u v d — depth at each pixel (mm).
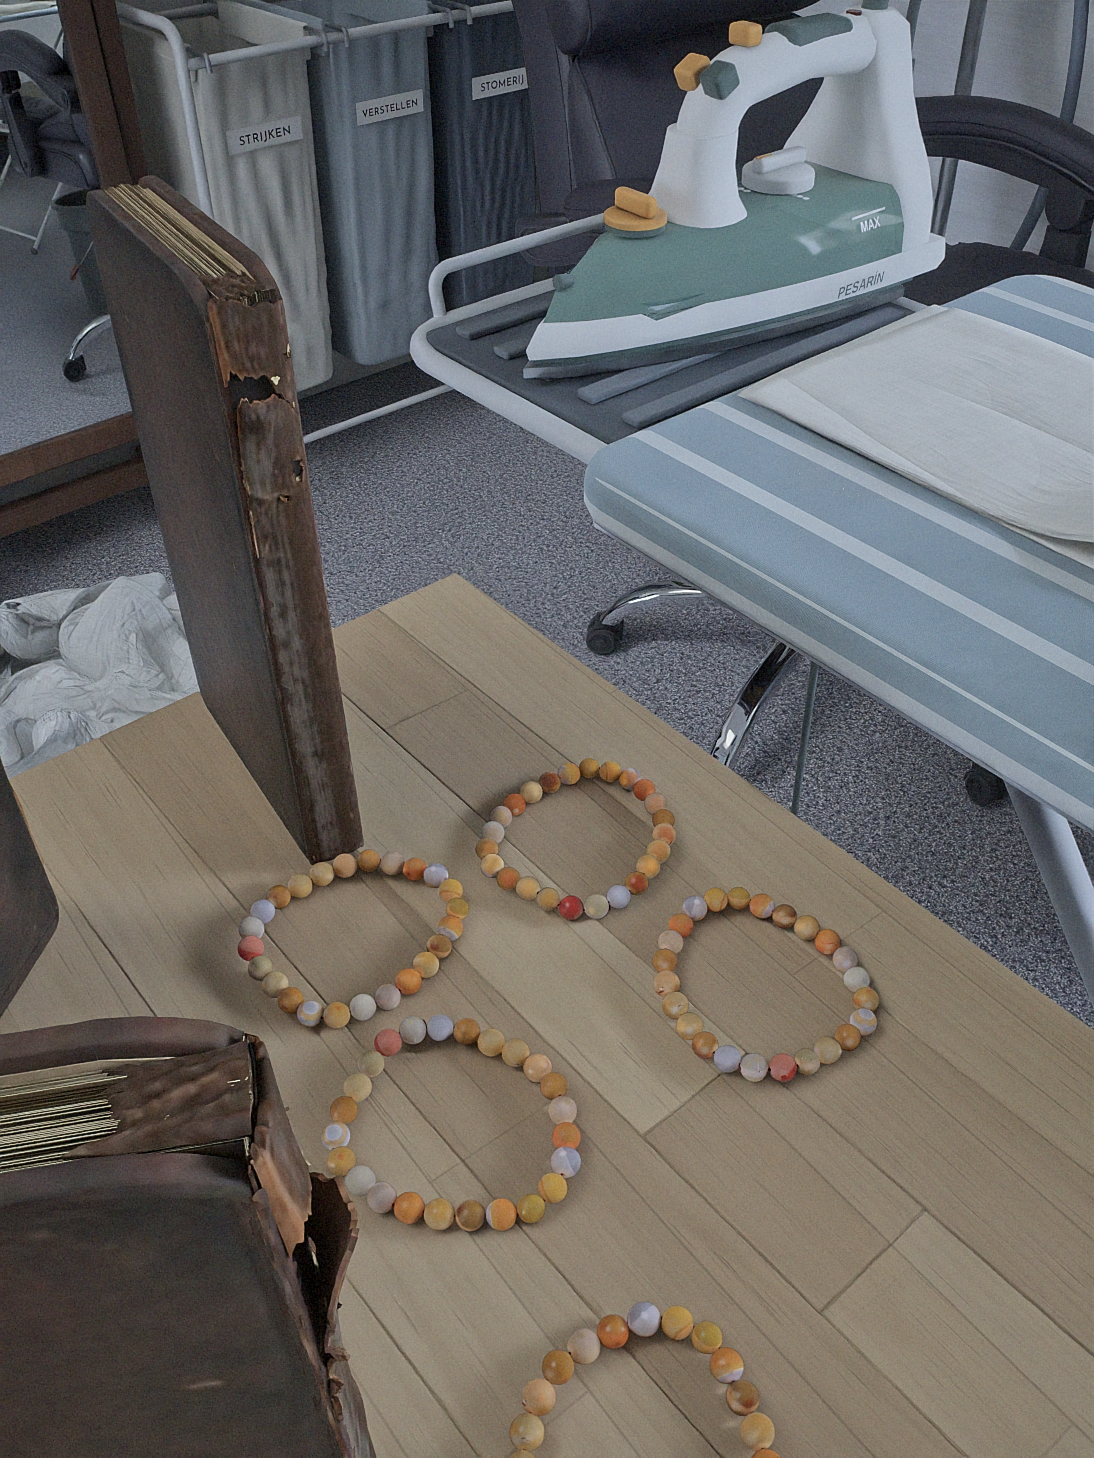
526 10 1428
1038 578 494
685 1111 352
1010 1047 367
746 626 1977
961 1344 302
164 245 327
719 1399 293
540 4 1407
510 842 432
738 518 528
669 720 1805
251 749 439
